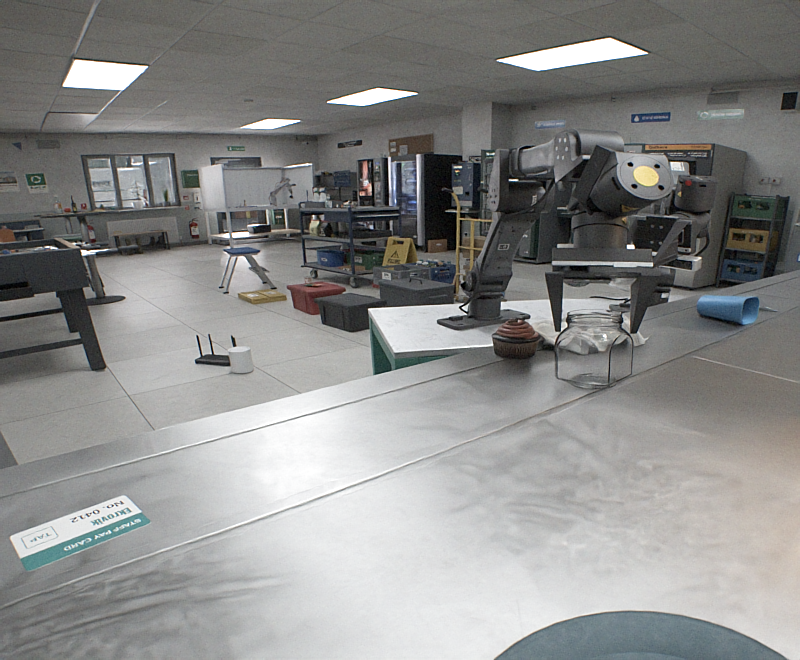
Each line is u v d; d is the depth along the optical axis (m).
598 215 0.531
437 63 4.429
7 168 7.177
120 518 0.346
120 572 0.292
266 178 9.879
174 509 0.363
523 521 0.288
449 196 7.620
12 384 2.453
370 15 3.076
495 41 3.698
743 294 1.206
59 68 3.900
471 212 7.081
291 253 7.838
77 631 0.195
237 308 4.143
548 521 0.288
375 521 0.287
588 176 0.501
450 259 7.005
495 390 0.602
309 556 0.255
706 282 5.151
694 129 5.141
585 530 0.279
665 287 1.151
